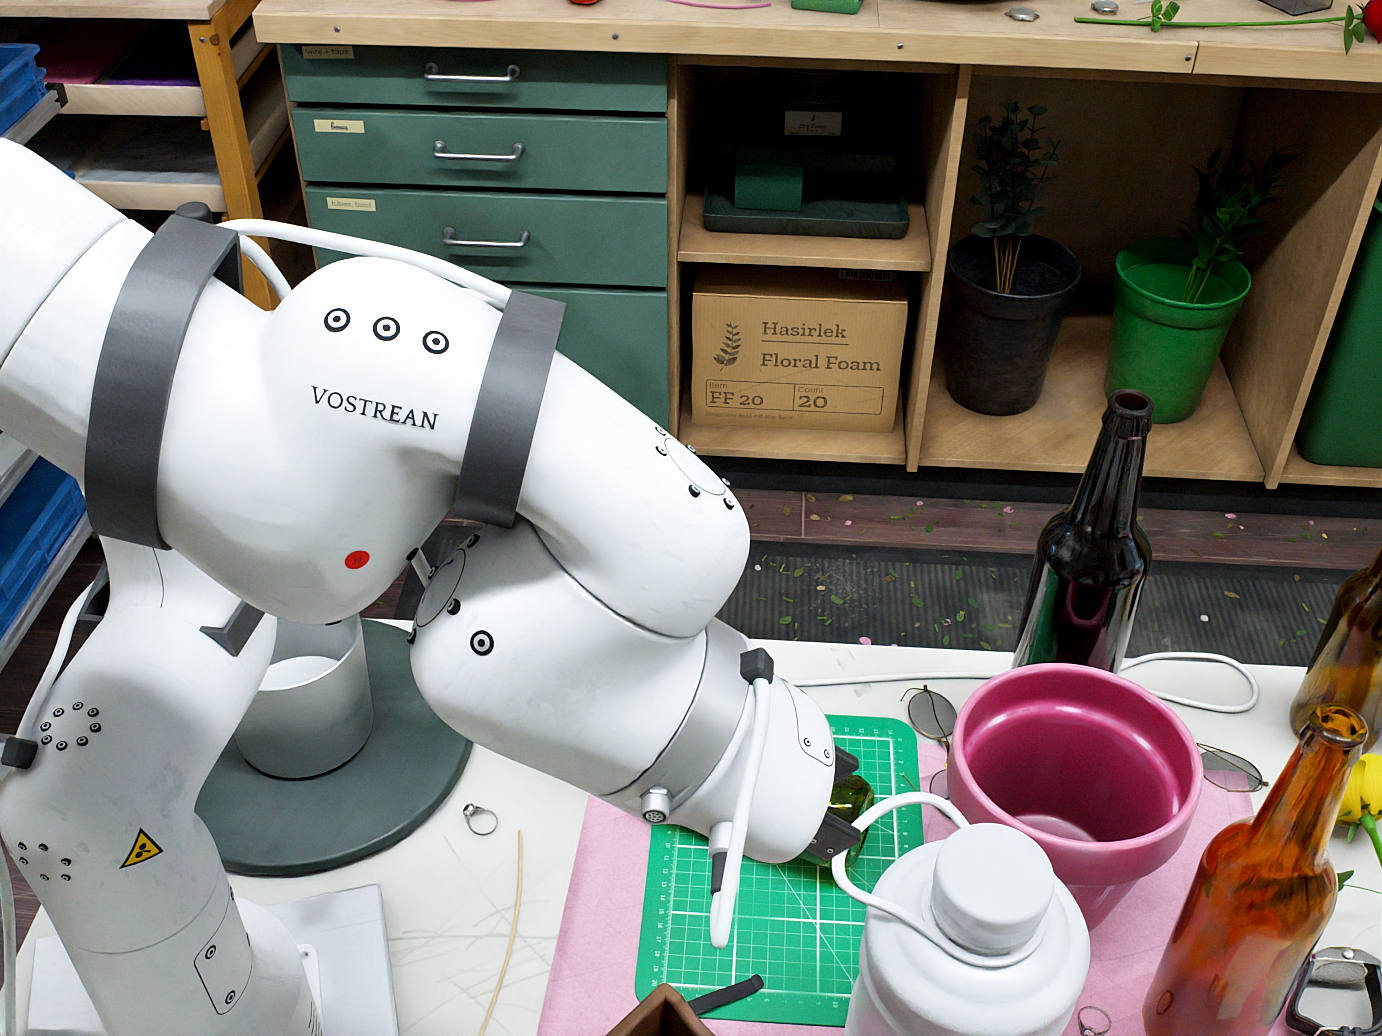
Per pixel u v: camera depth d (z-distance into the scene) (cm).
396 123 211.2
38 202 42.1
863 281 240.1
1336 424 239.6
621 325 231.4
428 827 92.5
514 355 43.3
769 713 49.1
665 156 211.7
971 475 253.3
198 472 43.0
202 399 42.7
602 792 49.6
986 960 67.1
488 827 92.5
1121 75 200.9
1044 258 254.0
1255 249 254.4
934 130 228.0
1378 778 89.2
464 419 42.5
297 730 90.3
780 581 239.6
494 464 42.8
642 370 236.8
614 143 210.9
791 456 248.9
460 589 46.7
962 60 193.4
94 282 42.0
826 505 255.5
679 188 224.5
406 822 91.4
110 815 58.8
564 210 218.6
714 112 264.8
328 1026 79.8
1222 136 268.3
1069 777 89.9
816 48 193.9
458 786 95.1
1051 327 244.6
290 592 45.2
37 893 62.0
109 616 65.6
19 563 192.0
